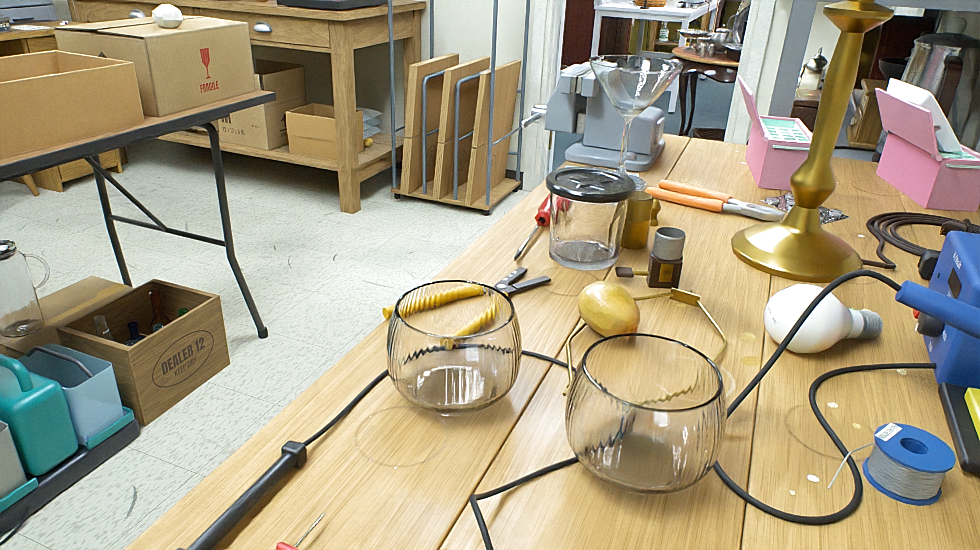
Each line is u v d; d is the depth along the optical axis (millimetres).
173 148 4078
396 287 2587
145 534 378
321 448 446
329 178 3692
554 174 705
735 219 848
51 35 3148
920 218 863
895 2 1044
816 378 540
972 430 466
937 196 901
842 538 394
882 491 428
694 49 4336
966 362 509
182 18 1711
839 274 693
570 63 6358
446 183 3317
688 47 4350
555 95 1054
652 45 7559
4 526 1474
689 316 623
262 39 3042
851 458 450
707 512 408
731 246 771
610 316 555
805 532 397
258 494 395
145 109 1661
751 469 444
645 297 638
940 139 911
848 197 940
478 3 3334
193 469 1684
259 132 3337
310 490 412
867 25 626
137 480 1644
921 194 920
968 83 1135
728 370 546
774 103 1164
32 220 3031
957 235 569
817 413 493
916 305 453
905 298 454
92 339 1752
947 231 821
